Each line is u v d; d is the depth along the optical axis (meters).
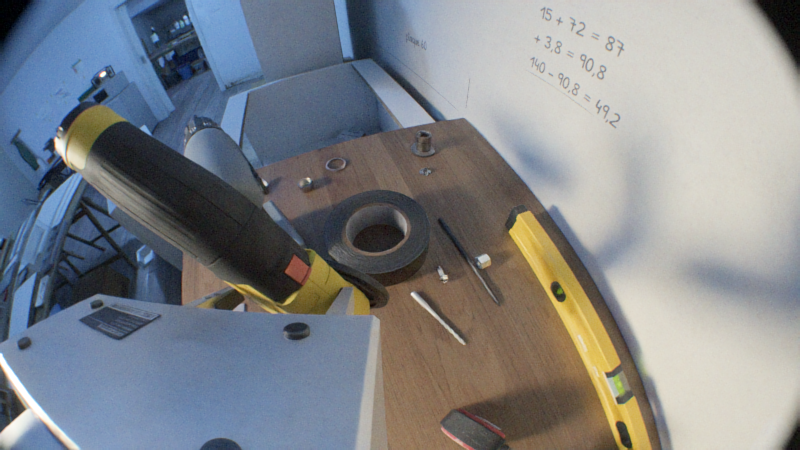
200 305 0.119
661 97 0.153
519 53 0.319
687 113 0.132
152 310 0.063
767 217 0.074
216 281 0.385
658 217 0.217
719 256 0.140
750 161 0.080
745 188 0.095
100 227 1.112
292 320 0.065
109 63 1.531
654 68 0.142
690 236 0.176
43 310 0.485
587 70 0.227
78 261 1.521
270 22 0.673
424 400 0.292
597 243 0.333
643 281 0.259
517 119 0.408
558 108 0.309
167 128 2.496
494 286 0.364
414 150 0.501
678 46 0.099
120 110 1.827
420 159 0.496
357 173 0.484
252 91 0.834
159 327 0.053
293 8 0.654
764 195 0.073
